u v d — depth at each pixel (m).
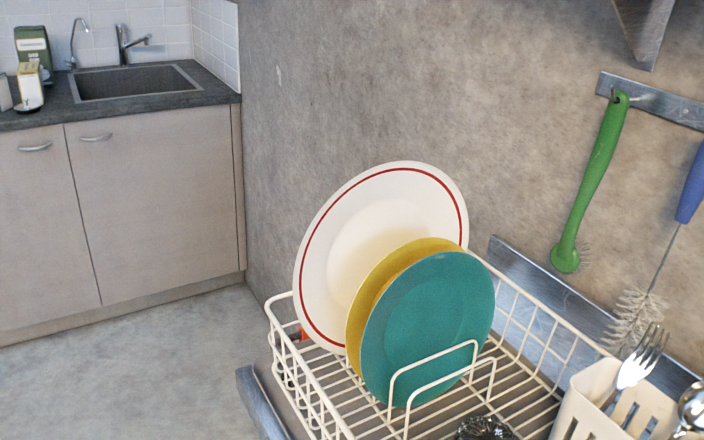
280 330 0.560
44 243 1.697
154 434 1.572
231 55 1.789
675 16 0.521
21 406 1.611
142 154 1.736
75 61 1.945
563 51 0.655
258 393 0.640
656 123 0.567
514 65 0.731
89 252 1.820
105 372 1.777
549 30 0.666
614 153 0.623
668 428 0.475
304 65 1.320
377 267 0.551
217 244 2.065
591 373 0.515
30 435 1.521
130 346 1.900
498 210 0.820
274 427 0.598
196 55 2.195
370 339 0.538
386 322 0.553
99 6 1.940
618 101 0.549
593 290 0.692
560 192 0.708
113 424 1.589
